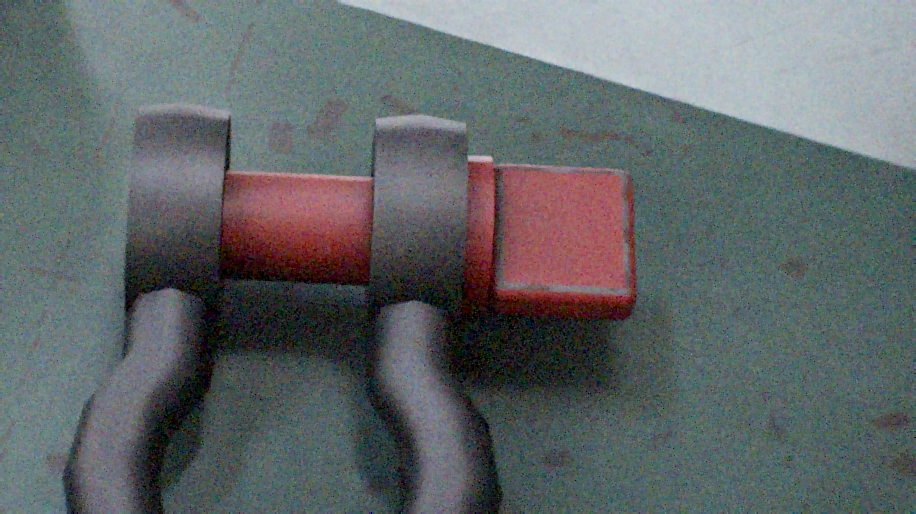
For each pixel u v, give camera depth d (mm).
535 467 377
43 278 397
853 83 791
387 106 428
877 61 798
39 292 395
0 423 377
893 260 410
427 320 368
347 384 386
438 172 369
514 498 372
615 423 383
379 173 369
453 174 369
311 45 437
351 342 391
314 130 423
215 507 368
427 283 368
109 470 351
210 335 369
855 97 786
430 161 370
